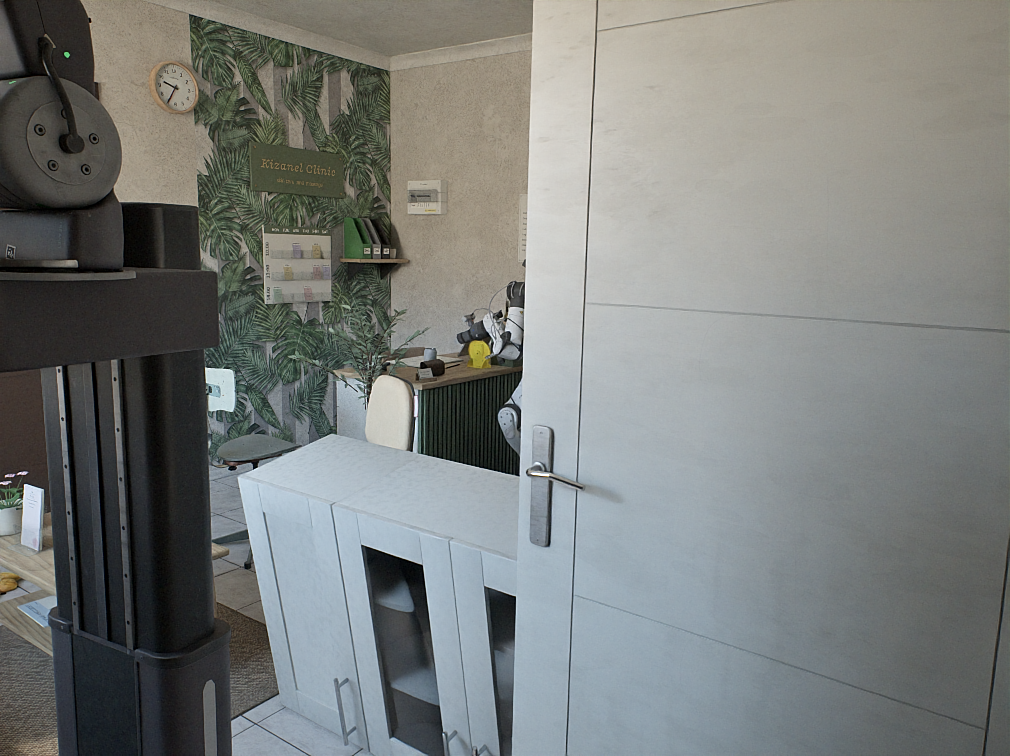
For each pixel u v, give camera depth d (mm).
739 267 1241
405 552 1839
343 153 5165
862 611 1195
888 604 1172
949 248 1071
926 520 1128
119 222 693
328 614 2109
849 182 1134
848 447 1178
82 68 665
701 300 1284
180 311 780
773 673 1290
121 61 3952
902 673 1173
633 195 1333
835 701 1236
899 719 1184
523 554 1567
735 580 1309
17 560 2385
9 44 629
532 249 1466
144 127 4081
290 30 4675
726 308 1261
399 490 2009
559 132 1403
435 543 1767
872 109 1106
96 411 940
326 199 5093
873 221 1121
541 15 1396
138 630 959
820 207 1160
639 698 1447
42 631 2477
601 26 1331
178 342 781
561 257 1431
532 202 1454
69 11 651
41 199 634
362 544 1928
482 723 1857
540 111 1421
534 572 1556
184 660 946
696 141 1258
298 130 4855
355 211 5306
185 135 4265
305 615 2190
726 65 1216
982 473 1080
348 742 2173
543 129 1422
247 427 4805
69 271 652
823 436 1197
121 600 967
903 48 1075
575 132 1384
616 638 1461
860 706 1215
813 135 1154
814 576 1231
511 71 4840
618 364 1389
